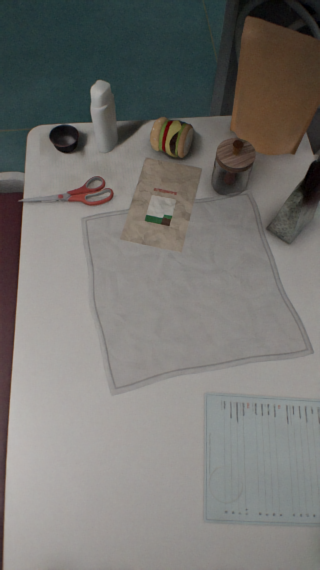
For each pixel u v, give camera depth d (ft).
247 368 2.704
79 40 7.754
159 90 7.221
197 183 3.328
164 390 2.633
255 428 2.545
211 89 7.256
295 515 2.348
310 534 2.310
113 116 3.226
